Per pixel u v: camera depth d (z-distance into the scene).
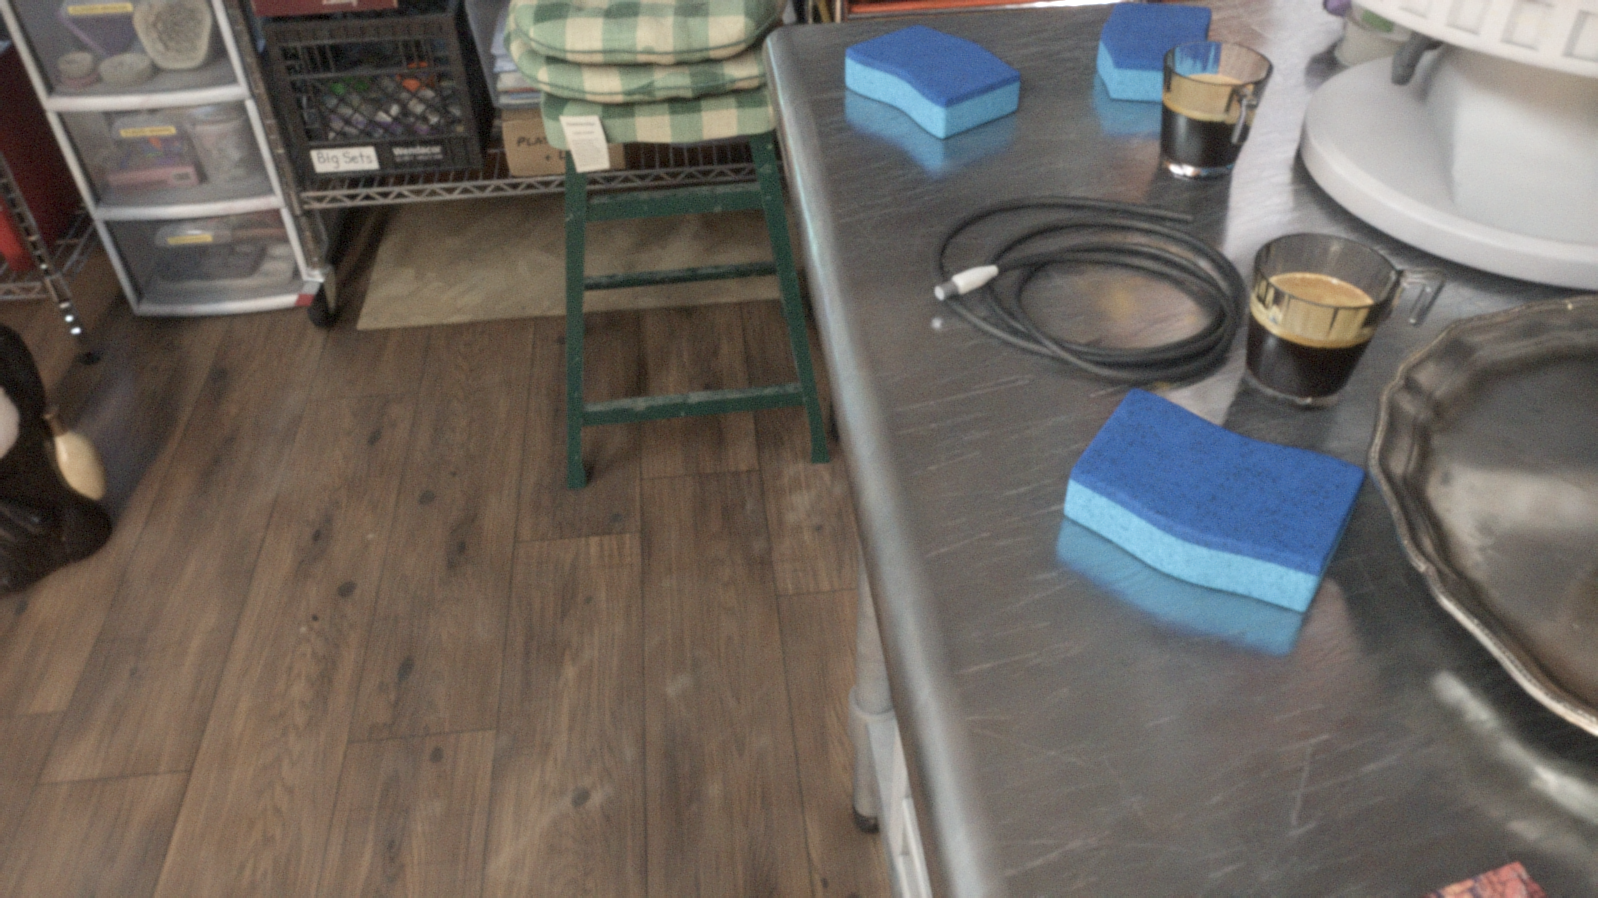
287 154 1.991
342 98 1.965
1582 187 0.629
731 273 2.059
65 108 1.946
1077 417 0.562
